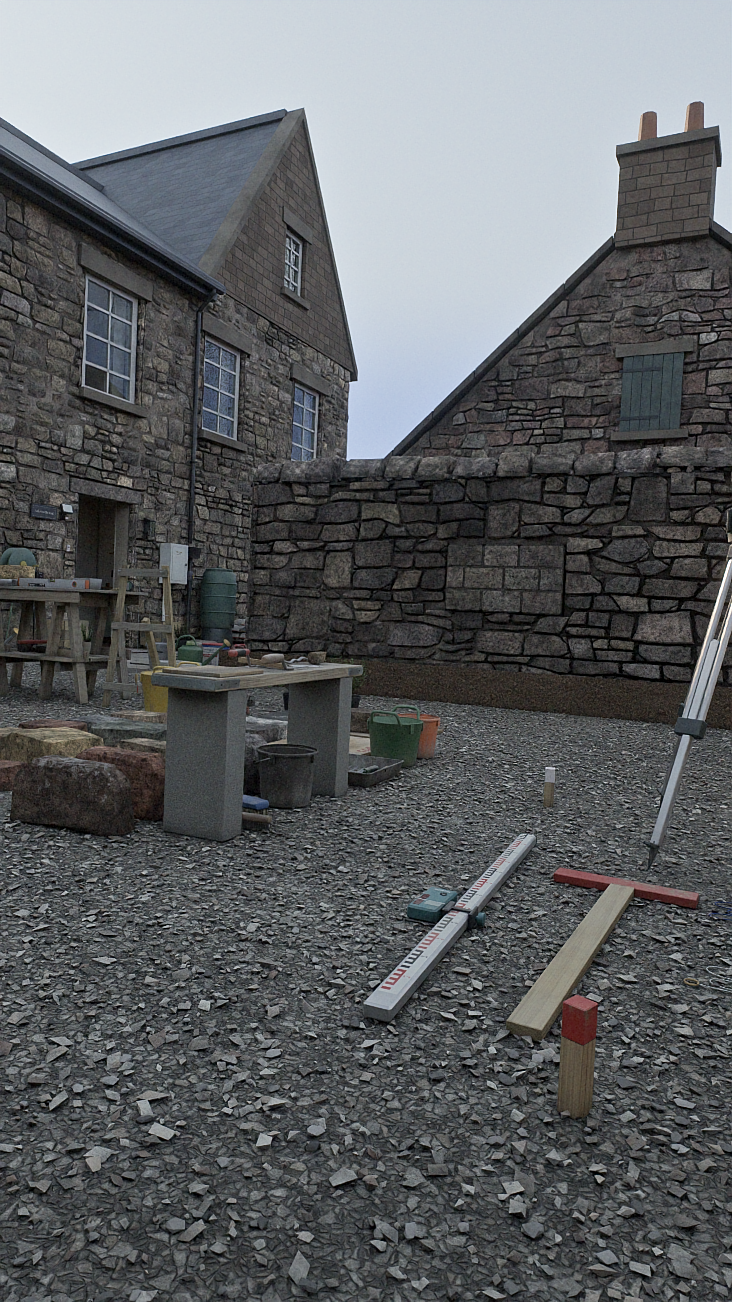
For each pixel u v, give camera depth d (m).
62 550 10.514
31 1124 1.080
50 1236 0.895
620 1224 0.955
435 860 2.331
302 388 15.654
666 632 5.776
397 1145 1.080
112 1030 1.333
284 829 2.578
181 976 1.521
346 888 2.063
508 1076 1.239
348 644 6.889
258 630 7.224
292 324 15.032
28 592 5.445
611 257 10.706
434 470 6.497
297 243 15.236
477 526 6.354
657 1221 0.962
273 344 14.550
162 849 2.314
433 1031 1.379
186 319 12.394
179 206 14.556
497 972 1.613
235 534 13.829
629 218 10.515
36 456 10.022
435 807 2.967
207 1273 0.857
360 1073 1.243
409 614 6.638
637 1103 1.197
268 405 14.553
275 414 14.736
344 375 17.001
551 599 6.099
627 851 2.518
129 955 1.615
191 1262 0.870
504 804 3.067
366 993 1.503
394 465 6.694
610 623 5.982
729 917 1.986
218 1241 0.900
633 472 5.847
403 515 6.627
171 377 12.199
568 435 10.968
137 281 11.349
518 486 6.208
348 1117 1.134
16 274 9.633
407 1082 1.225
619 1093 1.221
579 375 10.910
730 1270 0.892
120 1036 1.316
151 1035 1.316
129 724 3.604
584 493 6.038
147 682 4.476
